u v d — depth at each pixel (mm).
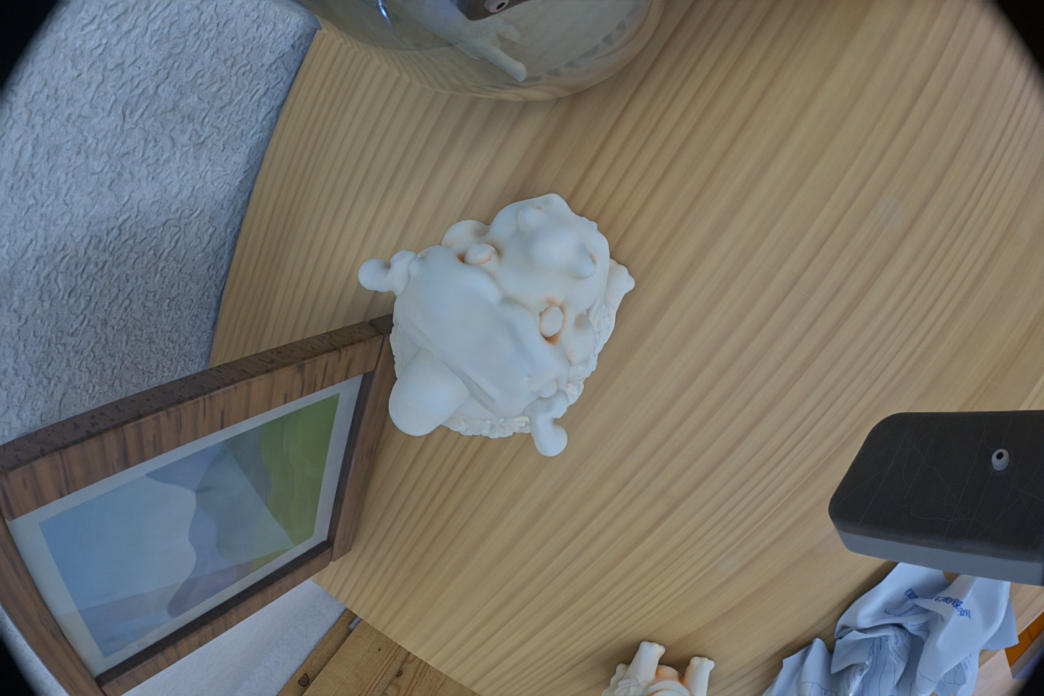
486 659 294
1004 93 113
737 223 171
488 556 259
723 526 213
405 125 194
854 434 182
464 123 187
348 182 210
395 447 251
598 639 259
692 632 239
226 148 207
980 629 151
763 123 156
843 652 208
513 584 261
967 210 138
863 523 59
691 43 153
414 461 251
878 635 185
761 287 176
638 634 250
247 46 174
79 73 105
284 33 187
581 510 232
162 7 119
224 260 260
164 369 258
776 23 140
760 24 142
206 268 249
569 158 181
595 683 275
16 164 100
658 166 173
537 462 229
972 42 111
